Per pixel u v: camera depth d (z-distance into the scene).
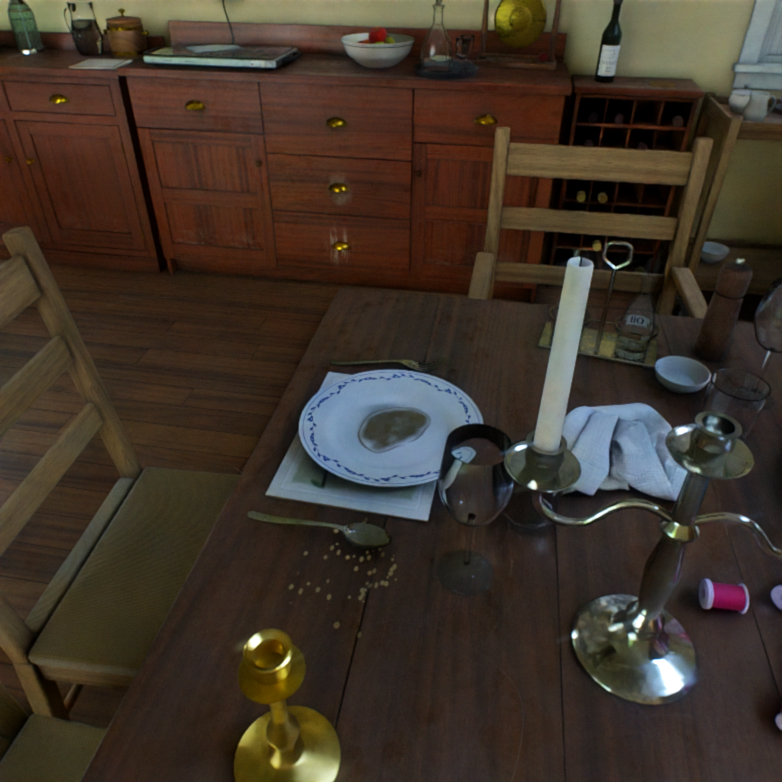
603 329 1.205
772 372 1.093
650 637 0.641
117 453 1.276
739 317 2.783
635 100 2.502
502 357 1.125
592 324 1.219
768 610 0.715
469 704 0.627
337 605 0.717
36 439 2.105
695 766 0.583
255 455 0.916
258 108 2.545
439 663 0.662
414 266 2.818
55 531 1.791
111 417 1.238
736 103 2.470
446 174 2.575
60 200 2.978
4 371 2.418
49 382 1.089
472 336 1.181
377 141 2.539
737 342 1.170
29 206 3.015
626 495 0.857
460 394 0.993
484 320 1.229
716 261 2.747
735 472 0.504
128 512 1.231
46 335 2.627
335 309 1.260
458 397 0.988
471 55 2.697
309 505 0.839
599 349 1.133
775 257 2.834
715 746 0.597
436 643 0.680
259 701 0.482
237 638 0.683
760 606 0.719
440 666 0.659
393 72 2.477
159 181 2.796
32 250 1.046
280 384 2.362
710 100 2.563
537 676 0.651
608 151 1.539
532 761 0.585
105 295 2.908
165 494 1.270
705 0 2.485
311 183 2.683
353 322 1.220
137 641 1.012
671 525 0.562
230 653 0.669
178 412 2.224
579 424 0.856
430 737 0.602
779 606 0.716
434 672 0.654
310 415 0.950
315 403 0.973
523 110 2.384
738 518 0.549
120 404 2.259
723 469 0.508
